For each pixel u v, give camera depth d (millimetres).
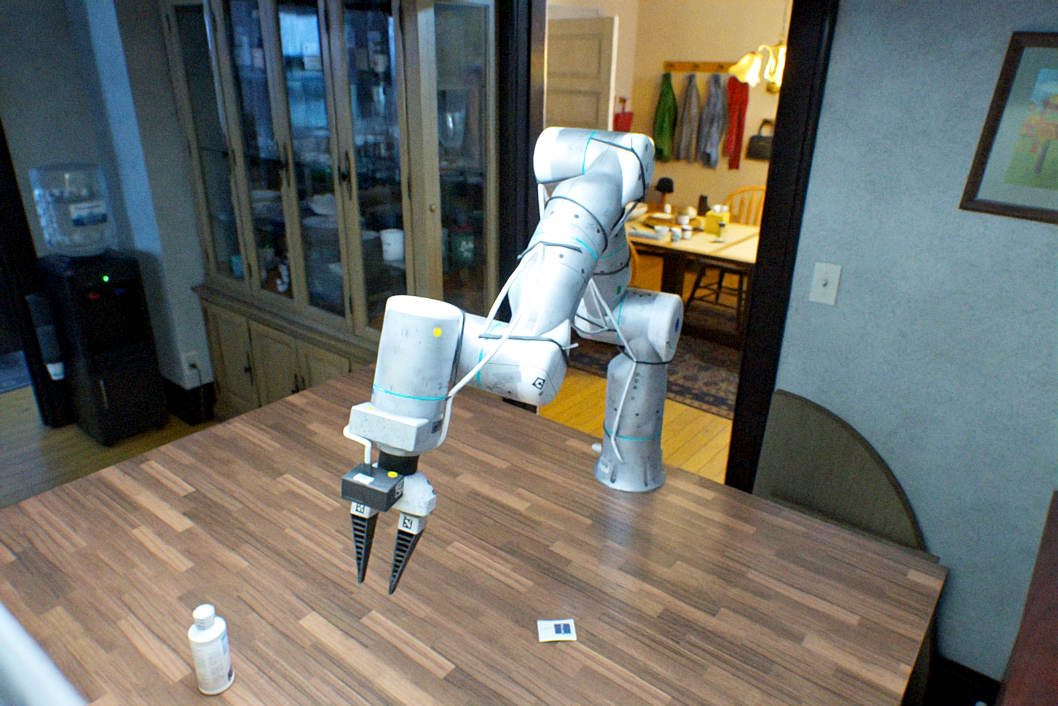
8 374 4150
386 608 1190
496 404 1891
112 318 3360
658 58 6583
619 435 1495
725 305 5007
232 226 3537
